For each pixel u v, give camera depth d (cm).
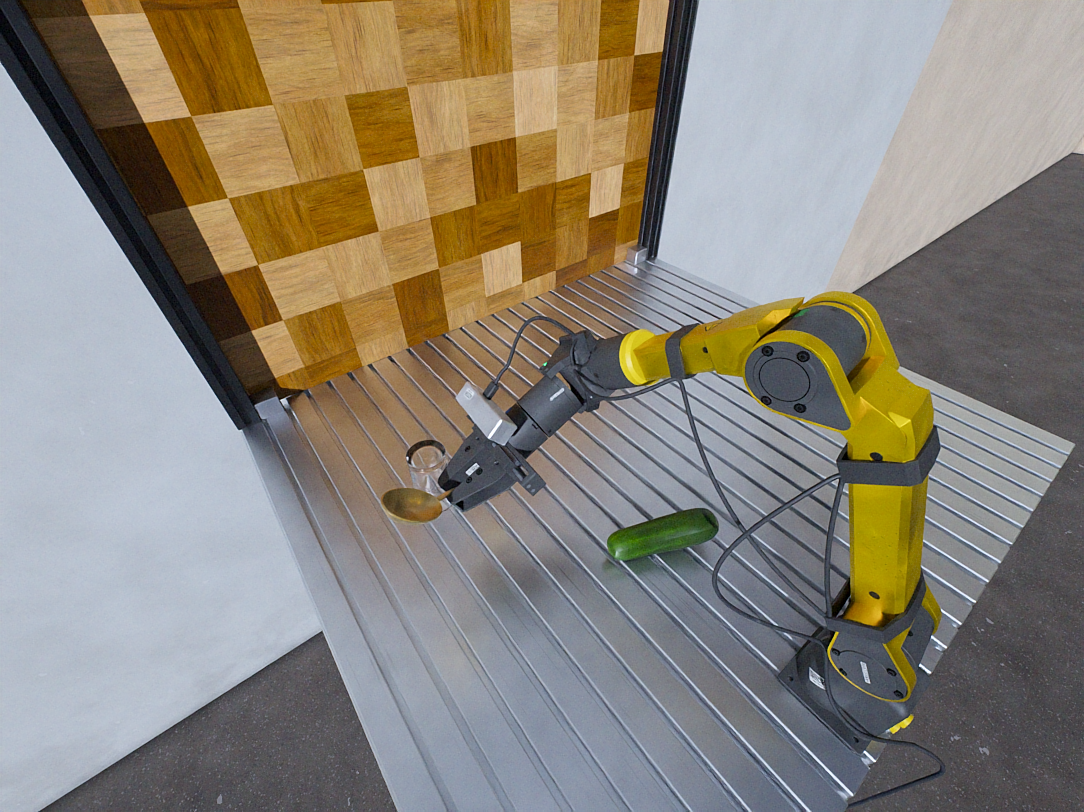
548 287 115.1
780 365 32.4
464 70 76.8
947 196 306.0
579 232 111.7
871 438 32.3
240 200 67.6
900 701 39.4
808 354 30.6
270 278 75.6
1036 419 207.4
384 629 56.2
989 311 272.7
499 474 51.0
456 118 80.1
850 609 40.0
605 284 118.5
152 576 100.2
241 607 120.5
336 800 116.1
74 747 111.7
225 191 66.0
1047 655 136.8
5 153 57.4
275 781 119.1
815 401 31.9
